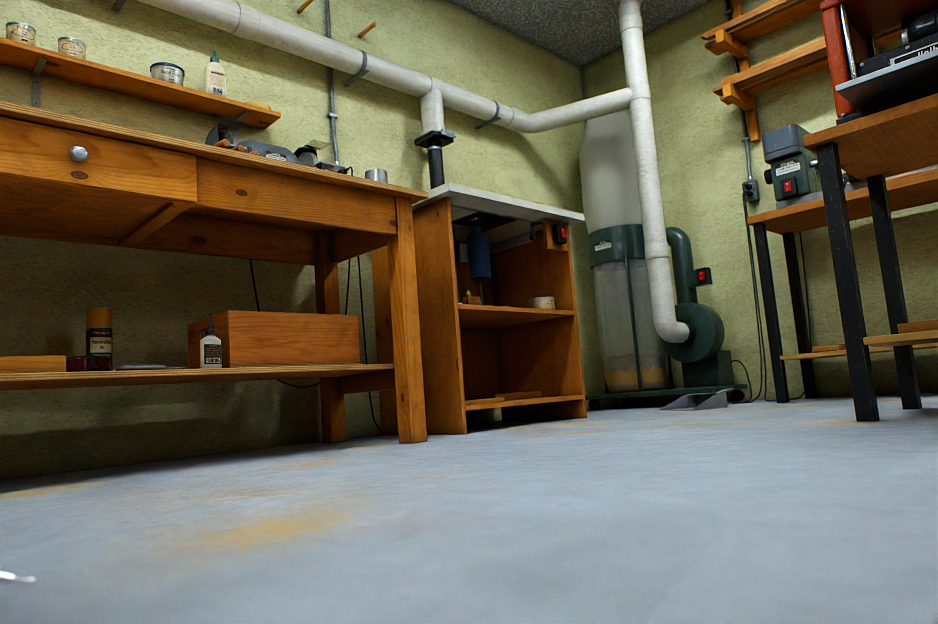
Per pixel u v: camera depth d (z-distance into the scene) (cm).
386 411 252.3
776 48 318.8
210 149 158.9
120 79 200.7
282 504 90.6
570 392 273.9
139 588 51.4
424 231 238.8
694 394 282.6
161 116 217.9
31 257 185.9
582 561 49.6
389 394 251.2
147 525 81.4
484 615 39.2
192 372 158.6
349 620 40.1
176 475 147.2
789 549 48.6
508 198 245.0
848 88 148.2
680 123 355.3
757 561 46.1
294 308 242.3
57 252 190.7
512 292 300.2
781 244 314.1
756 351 321.2
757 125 322.4
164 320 209.0
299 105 256.7
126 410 197.5
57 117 136.4
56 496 122.4
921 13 173.8
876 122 149.3
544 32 362.7
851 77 165.1
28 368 138.9
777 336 272.2
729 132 334.9
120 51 211.6
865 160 174.7
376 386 214.5
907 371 181.8
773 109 318.9
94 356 159.5
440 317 230.6
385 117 287.2
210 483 124.9
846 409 200.7
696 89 349.0
